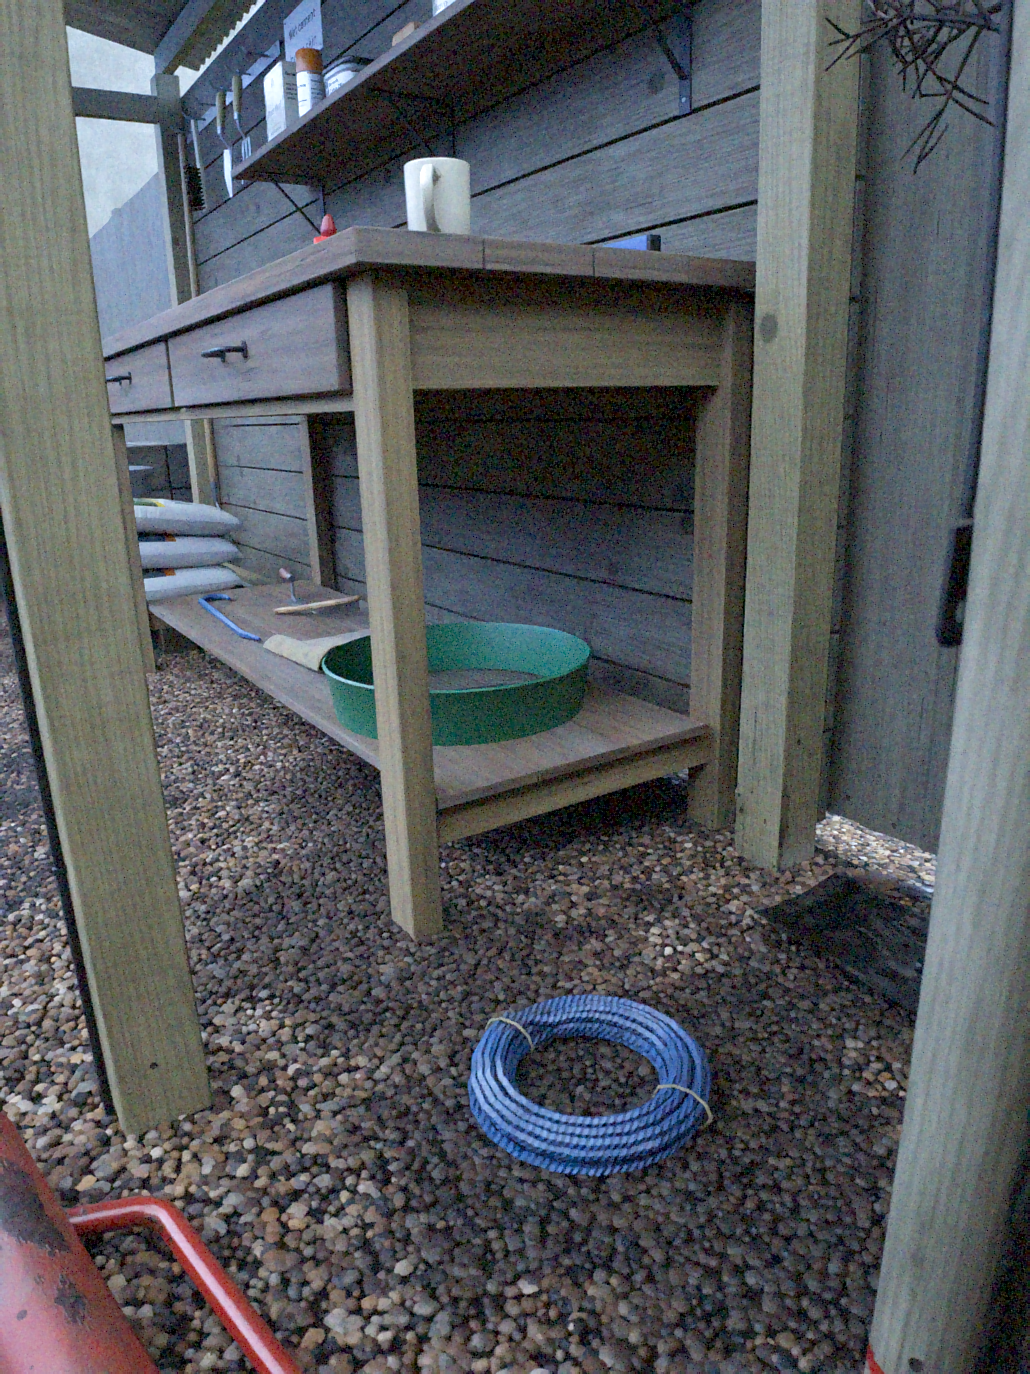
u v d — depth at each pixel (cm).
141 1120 90.4
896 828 139.8
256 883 140.5
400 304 103.4
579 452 175.1
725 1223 78.4
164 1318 70.9
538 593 195.2
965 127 111.5
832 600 132.4
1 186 67.2
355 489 263.5
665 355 128.2
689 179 140.0
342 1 220.3
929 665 130.4
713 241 138.4
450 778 127.9
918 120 116.0
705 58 132.8
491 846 150.2
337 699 149.0
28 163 67.8
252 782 179.5
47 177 68.8
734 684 148.0
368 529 112.9
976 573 40.4
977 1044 44.1
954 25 77.8
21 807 170.2
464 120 187.7
